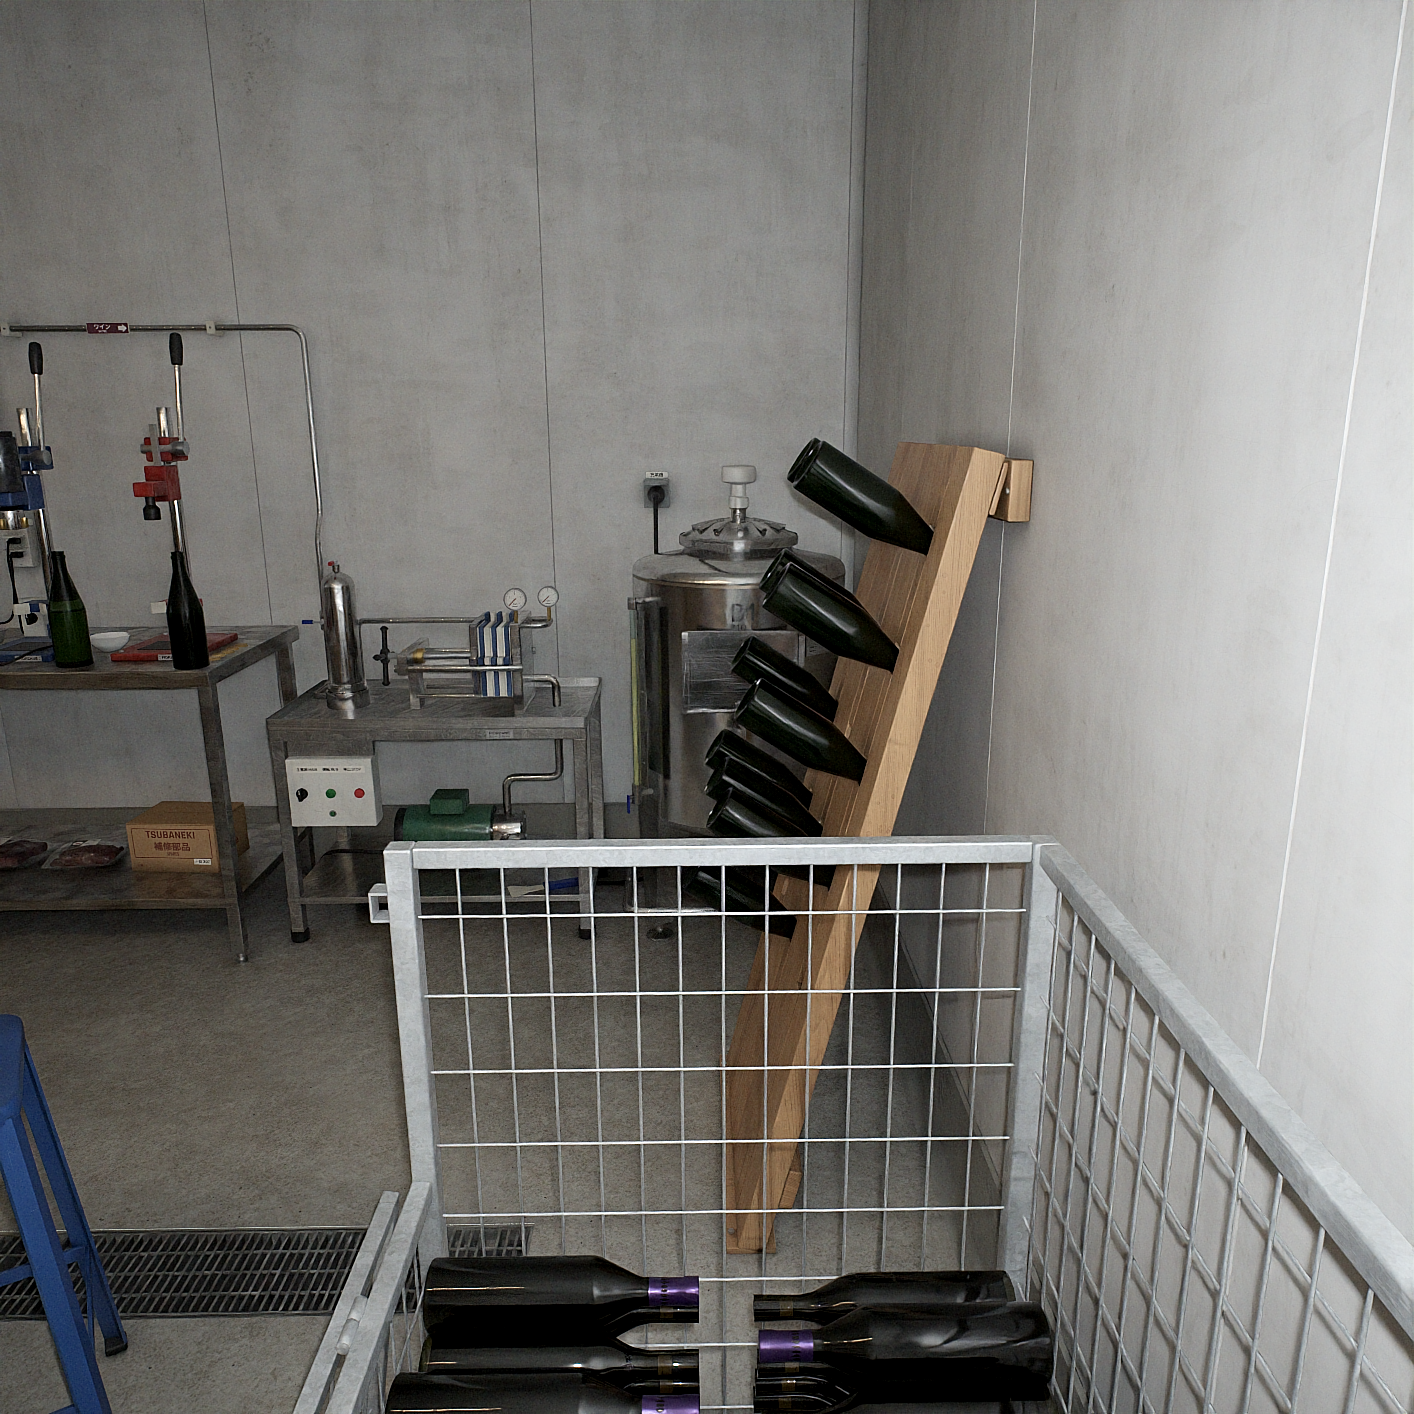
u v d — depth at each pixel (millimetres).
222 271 3262
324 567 3490
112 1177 2213
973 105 1954
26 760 3641
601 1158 1343
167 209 3216
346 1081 2533
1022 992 1278
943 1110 2234
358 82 3138
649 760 3091
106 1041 2705
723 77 3147
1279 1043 948
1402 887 780
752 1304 1883
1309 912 899
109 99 3140
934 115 2271
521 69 3134
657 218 3240
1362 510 822
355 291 3281
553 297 3292
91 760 3644
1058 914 1194
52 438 3378
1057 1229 1546
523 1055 2634
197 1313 1872
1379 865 806
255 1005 2870
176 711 3605
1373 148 805
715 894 2112
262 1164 2249
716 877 2111
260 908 3450
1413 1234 771
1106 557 1338
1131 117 1250
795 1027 1937
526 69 3135
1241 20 997
